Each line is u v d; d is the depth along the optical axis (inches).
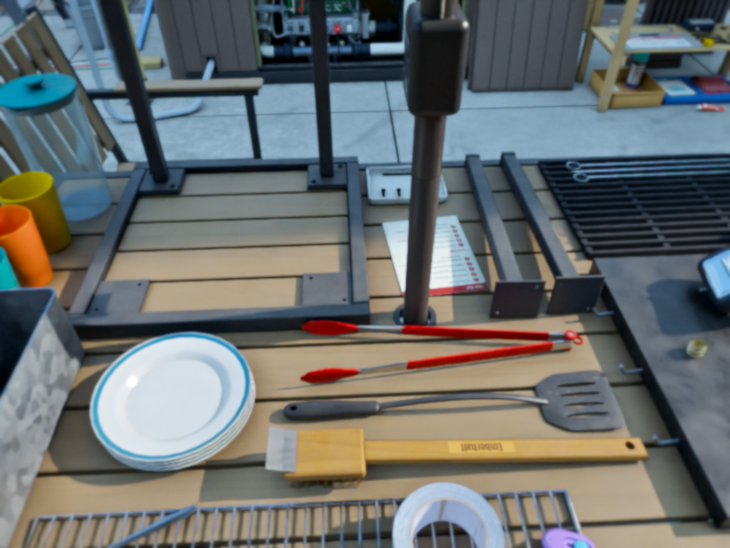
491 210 40.36
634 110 115.30
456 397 29.50
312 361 32.56
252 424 29.55
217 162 45.93
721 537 25.23
